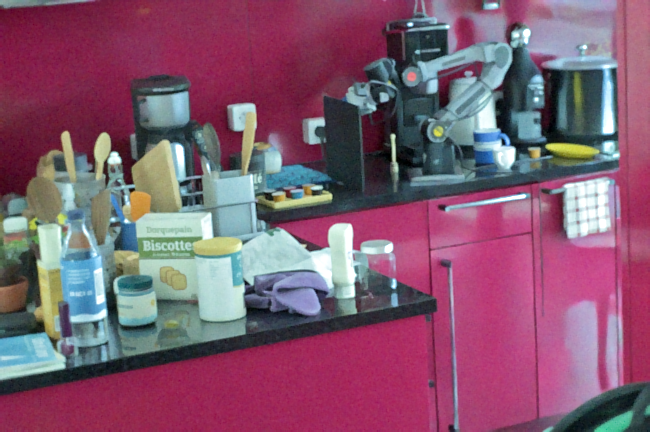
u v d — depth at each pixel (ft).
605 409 6.157
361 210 13.461
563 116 15.482
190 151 13.201
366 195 13.414
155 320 9.774
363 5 15.174
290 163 15.129
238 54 14.692
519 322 14.355
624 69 6.781
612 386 14.961
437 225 13.786
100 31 14.068
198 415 9.421
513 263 14.211
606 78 15.354
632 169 6.835
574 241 14.467
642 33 6.622
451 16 15.624
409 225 13.661
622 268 7.018
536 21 16.072
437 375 14.063
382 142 15.532
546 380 14.606
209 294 9.685
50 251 9.461
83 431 9.113
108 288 10.230
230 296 9.690
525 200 14.148
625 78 6.788
